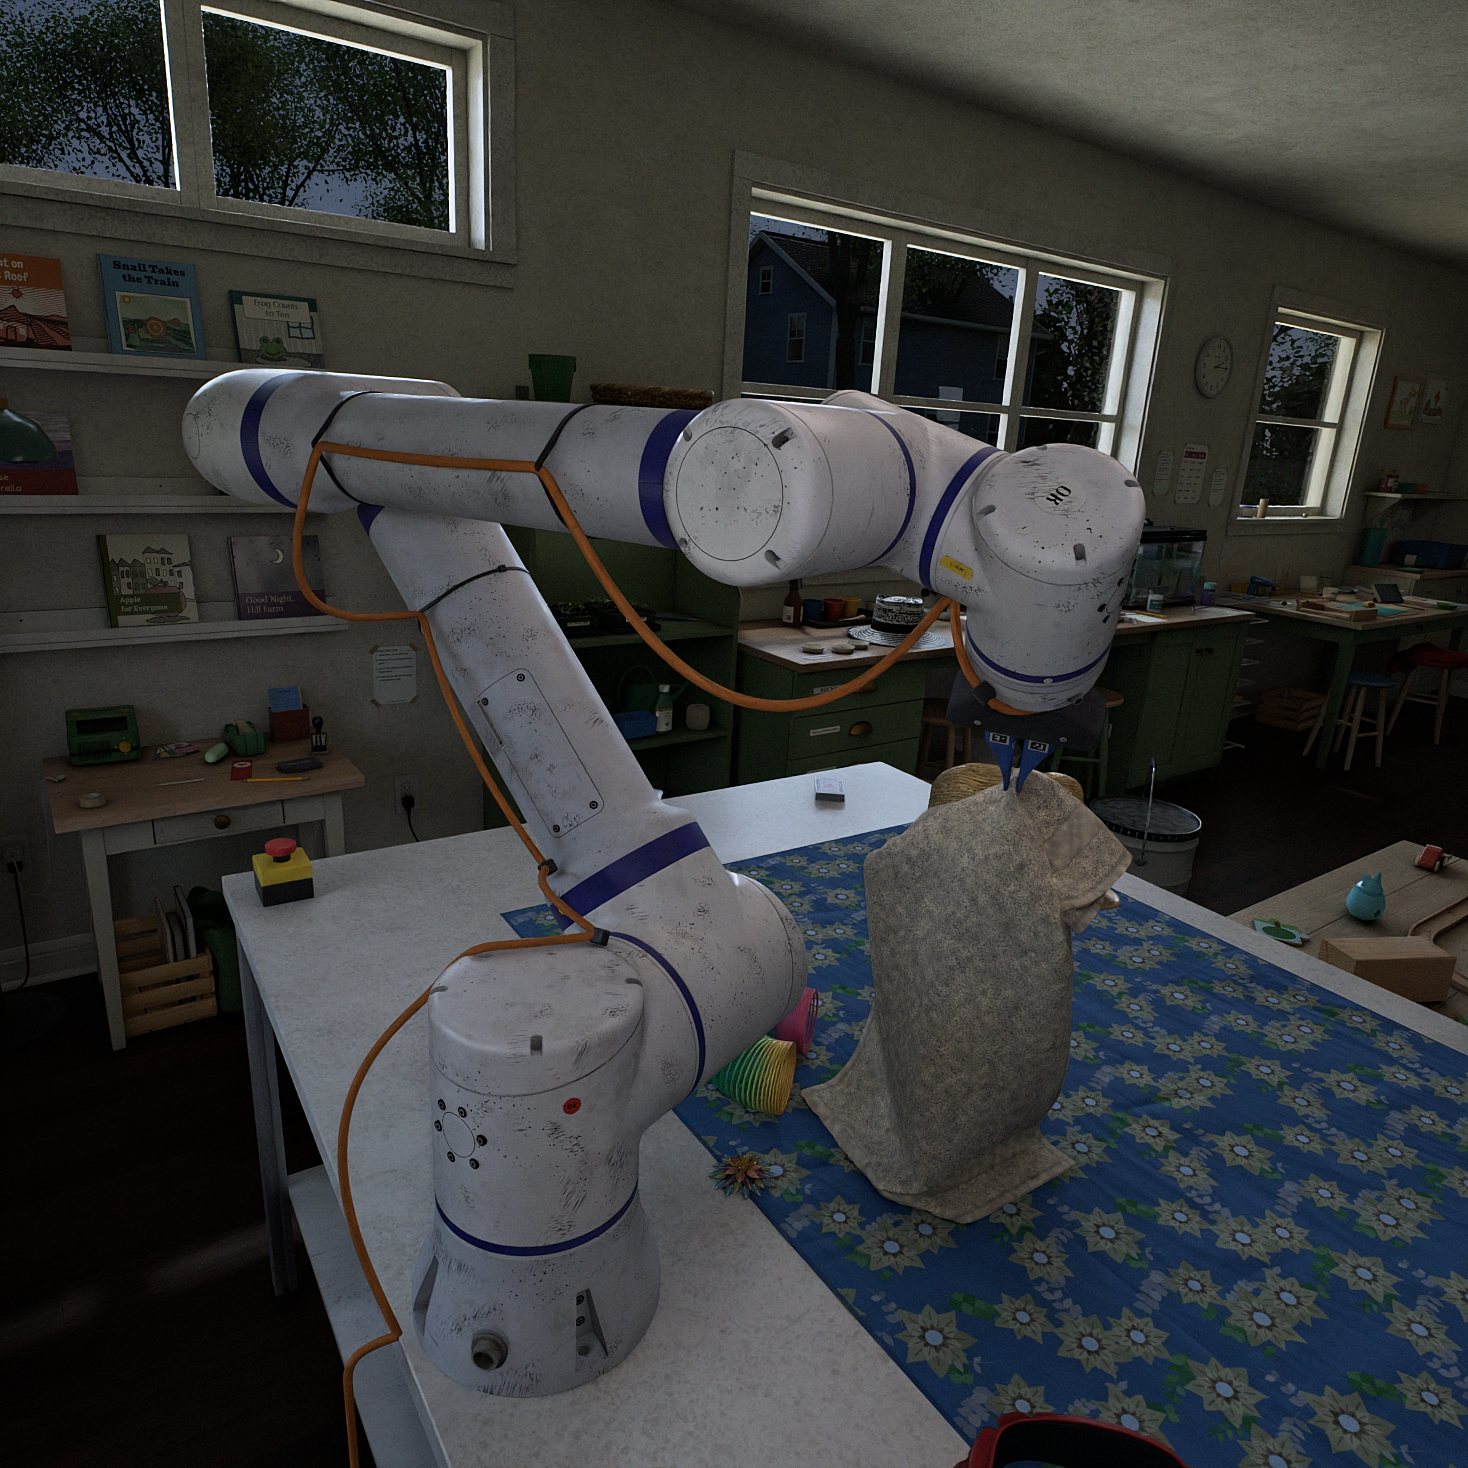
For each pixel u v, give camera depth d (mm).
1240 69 3075
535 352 2911
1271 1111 1109
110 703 2527
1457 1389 785
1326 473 5974
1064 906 862
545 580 3114
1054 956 856
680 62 2922
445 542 932
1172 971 1394
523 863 1610
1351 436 5873
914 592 4077
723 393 3293
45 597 2387
